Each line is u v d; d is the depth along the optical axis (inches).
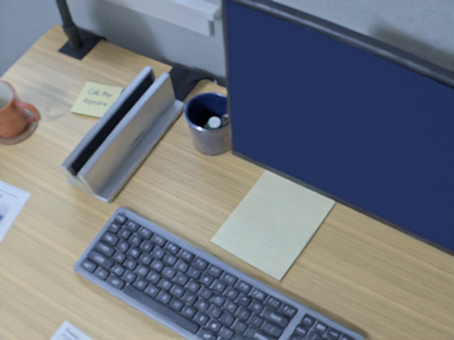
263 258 30.84
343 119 19.17
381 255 31.11
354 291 30.19
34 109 32.49
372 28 26.26
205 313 29.12
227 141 32.65
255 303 29.01
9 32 50.24
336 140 20.80
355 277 30.55
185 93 35.93
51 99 36.21
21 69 37.52
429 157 18.46
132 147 33.15
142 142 33.82
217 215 32.29
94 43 38.12
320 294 30.15
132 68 37.26
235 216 31.98
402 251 31.20
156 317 29.11
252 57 18.41
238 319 28.87
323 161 23.00
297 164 24.59
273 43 17.05
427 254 31.10
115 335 29.16
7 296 30.08
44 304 29.90
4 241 31.61
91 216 32.31
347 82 17.00
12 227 32.01
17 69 37.53
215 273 29.74
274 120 21.87
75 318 29.56
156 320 29.09
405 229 25.04
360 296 30.06
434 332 29.05
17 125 33.56
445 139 16.98
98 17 39.05
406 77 15.24
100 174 31.05
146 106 31.85
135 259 30.44
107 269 30.18
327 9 26.64
